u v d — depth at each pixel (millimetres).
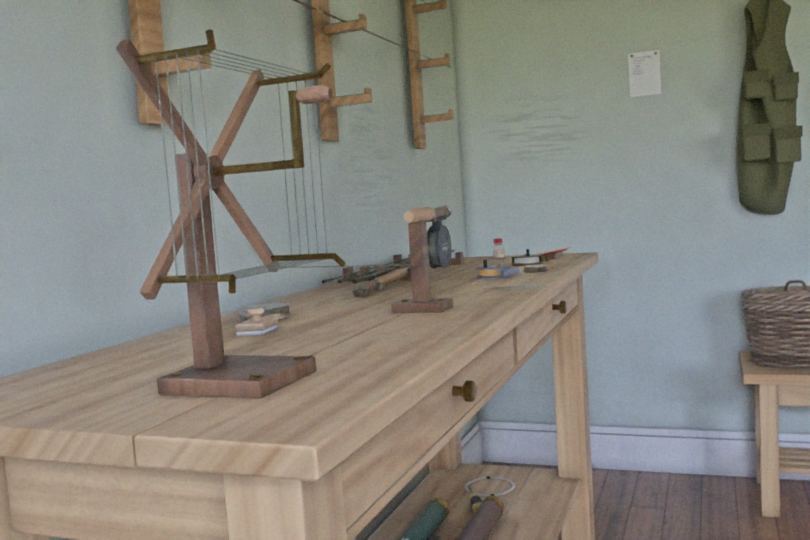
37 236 1081
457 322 1164
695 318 2714
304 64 1820
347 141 2025
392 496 872
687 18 2617
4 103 1036
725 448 2709
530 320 1550
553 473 2208
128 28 1266
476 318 1189
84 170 1167
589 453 2191
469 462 2876
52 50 1115
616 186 2762
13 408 813
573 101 2784
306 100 790
